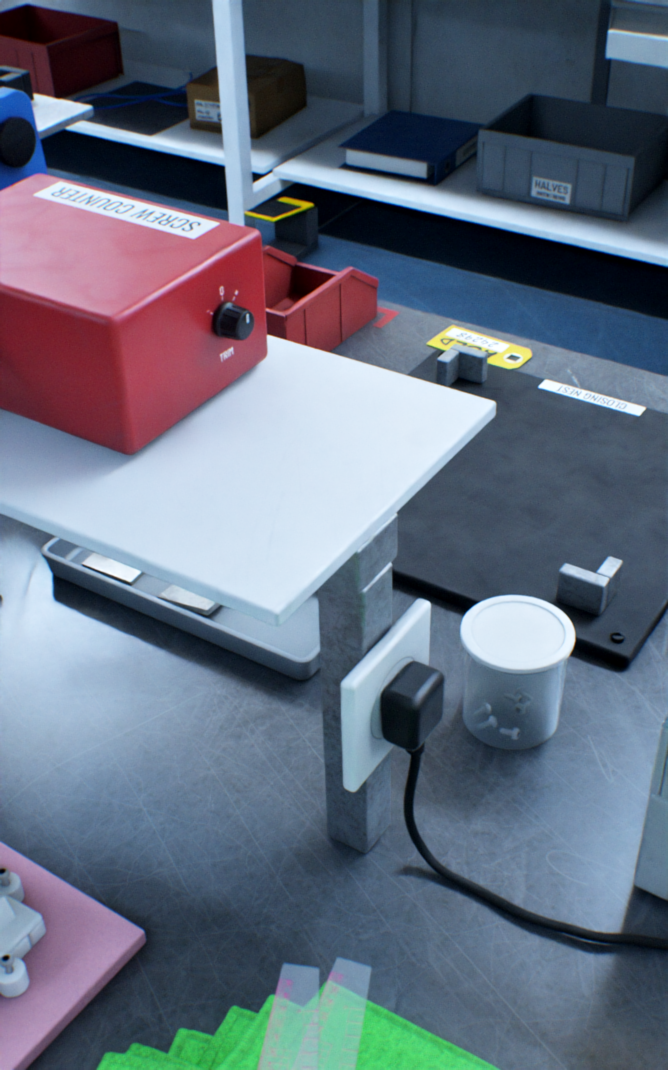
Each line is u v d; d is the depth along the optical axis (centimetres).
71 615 99.0
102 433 69.3
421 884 78.3
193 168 396.8
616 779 84.7
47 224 73.5
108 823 82.7
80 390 68.4
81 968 72.8
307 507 66.2
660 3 250.5
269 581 61.5
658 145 314.0
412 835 78.4
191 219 73.6
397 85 378.8
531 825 81.8
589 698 90.7
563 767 85.6
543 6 342.3
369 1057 62.4
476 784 84.6
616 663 93.0
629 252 300.8
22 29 418.2
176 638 96.7
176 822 82.6
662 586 98.4
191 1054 66.4
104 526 65.3
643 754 86.4
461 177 337.3
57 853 80.8
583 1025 70.6
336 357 78.5
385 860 79.8
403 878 78.7
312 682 92.6
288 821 82.5
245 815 82.9
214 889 78.4
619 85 342.6
